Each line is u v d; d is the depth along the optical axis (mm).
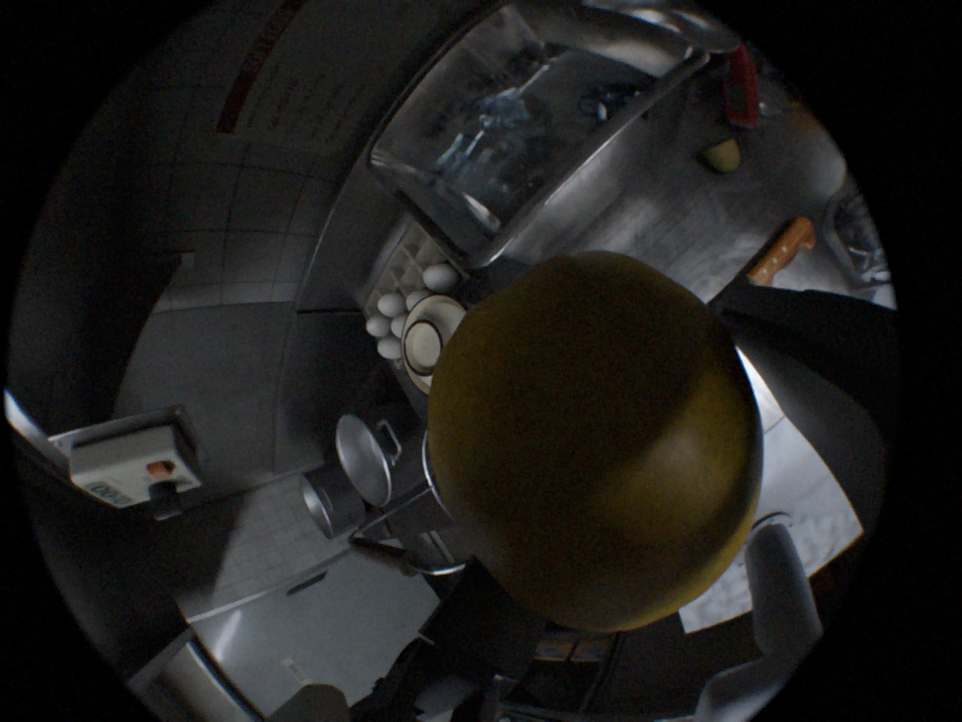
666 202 170
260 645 650
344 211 313
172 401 361
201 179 143
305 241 342
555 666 809
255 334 427
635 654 496
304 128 181
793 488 114
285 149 192
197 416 462
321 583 1180
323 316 479
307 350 535
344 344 606
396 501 918
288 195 255
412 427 604
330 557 1242
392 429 517
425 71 160
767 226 91
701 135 102
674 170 148
